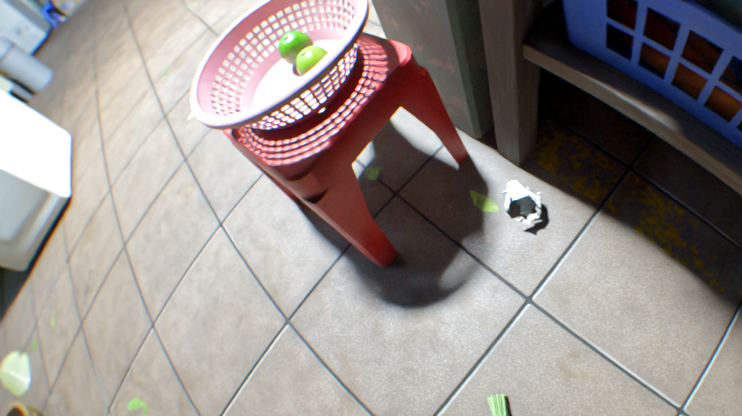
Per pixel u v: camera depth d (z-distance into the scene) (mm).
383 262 516
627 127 626
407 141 611
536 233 554
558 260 542
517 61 361
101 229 546
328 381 469
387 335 497
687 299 520
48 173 495
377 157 600
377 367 480
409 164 595
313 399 458
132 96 717
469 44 410
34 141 462
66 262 509
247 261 530
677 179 591
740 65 336
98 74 810
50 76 906
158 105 686
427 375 479
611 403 469
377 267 532
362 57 361
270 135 325
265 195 575
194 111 250
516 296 521
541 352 493
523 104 446
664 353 493
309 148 317
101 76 799
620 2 317
